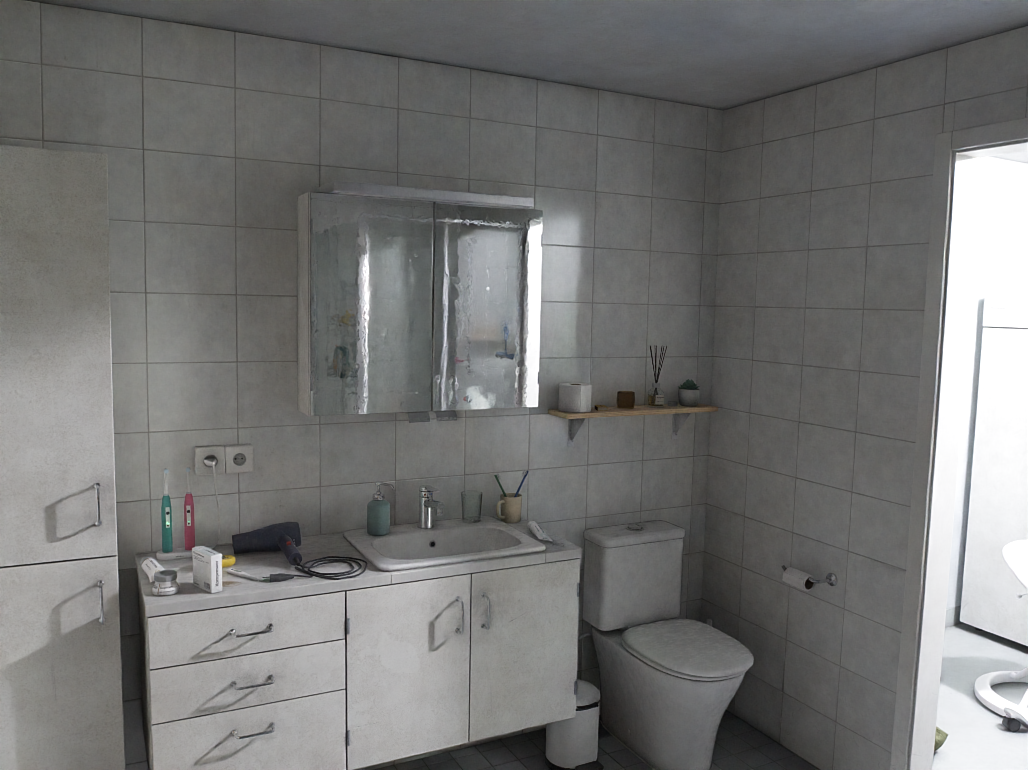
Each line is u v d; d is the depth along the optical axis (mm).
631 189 3136
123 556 2444
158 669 2078
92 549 2071
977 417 4163
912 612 2575
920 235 2532
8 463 1967
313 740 2283
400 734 2403
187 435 2495
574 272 3057
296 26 2394
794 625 3035
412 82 2706
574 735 2861
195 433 2505
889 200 2627
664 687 2784
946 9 2126
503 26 2362
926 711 2612
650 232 3197
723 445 3354
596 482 3193
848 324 2785
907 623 2592
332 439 2702
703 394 3392
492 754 3003
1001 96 2289
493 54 2633
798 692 3024
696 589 3479
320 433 2682
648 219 3184
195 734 2134
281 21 2352
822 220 2870
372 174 2676
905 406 2597
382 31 2427
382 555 2459
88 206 1992
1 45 2178
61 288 1983
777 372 3080
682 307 3300
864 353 2730
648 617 3150
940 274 2461
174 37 2369
